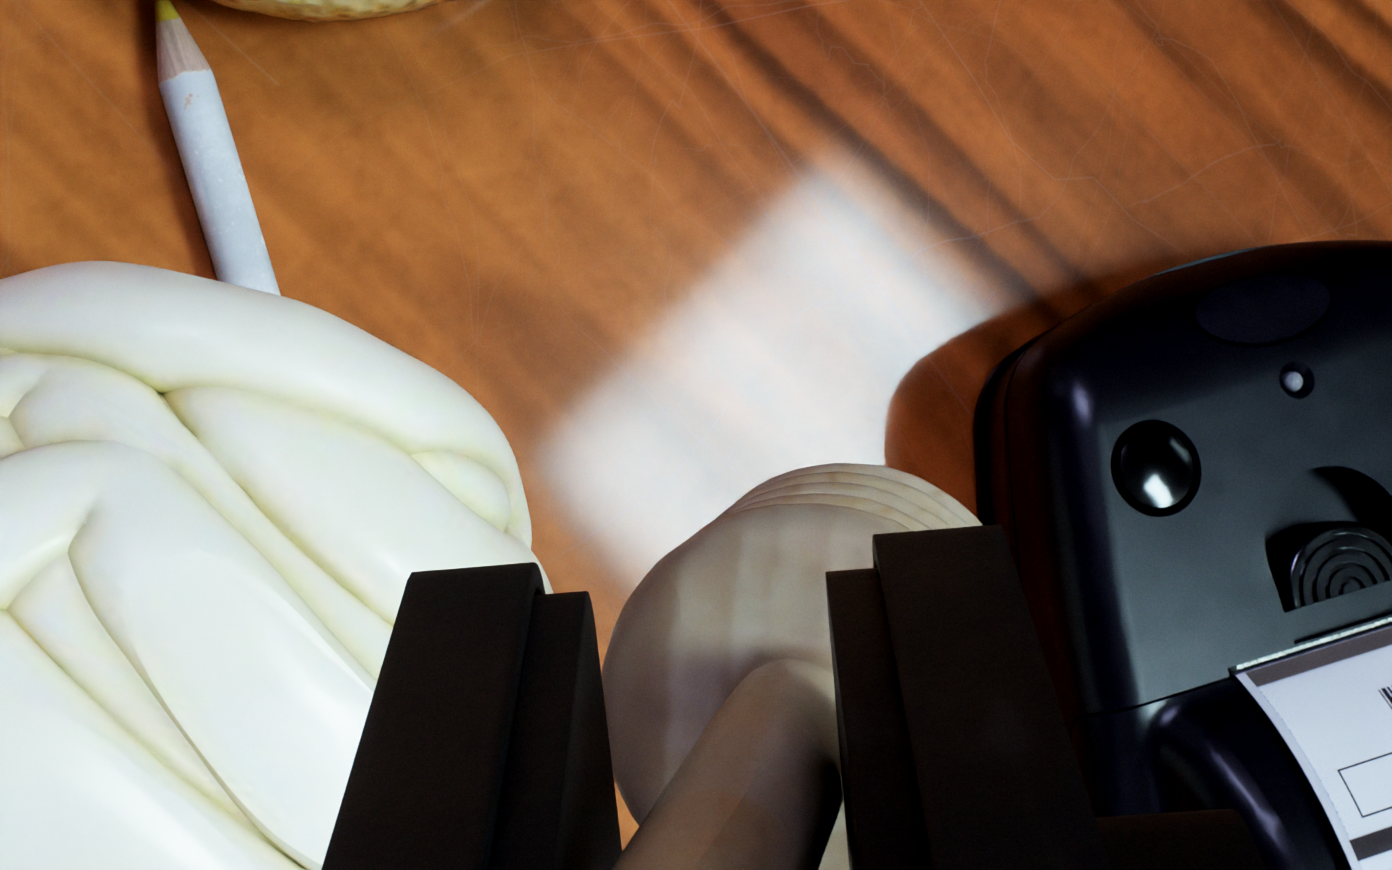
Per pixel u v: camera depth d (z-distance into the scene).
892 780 0.076
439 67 0.363
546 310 0.367
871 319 0.380
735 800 0.083
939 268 0.383
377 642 0.276
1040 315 0.388
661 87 0.372
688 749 0.114
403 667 0.086
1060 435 0.352
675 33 0.373
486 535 0.289
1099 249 0.391
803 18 0.379
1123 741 0.346
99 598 0.262
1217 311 0.361
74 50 0.350
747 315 0.375
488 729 0.080
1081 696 0.348
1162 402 0.354
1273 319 0.361
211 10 0.355
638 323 0.370
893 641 0.083
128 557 0.263
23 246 0.347
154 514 0.266
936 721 0.077
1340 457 0.358
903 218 0.382
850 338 0.379
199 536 0.266
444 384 0.295
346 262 0.359
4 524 0.263
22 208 0.347
